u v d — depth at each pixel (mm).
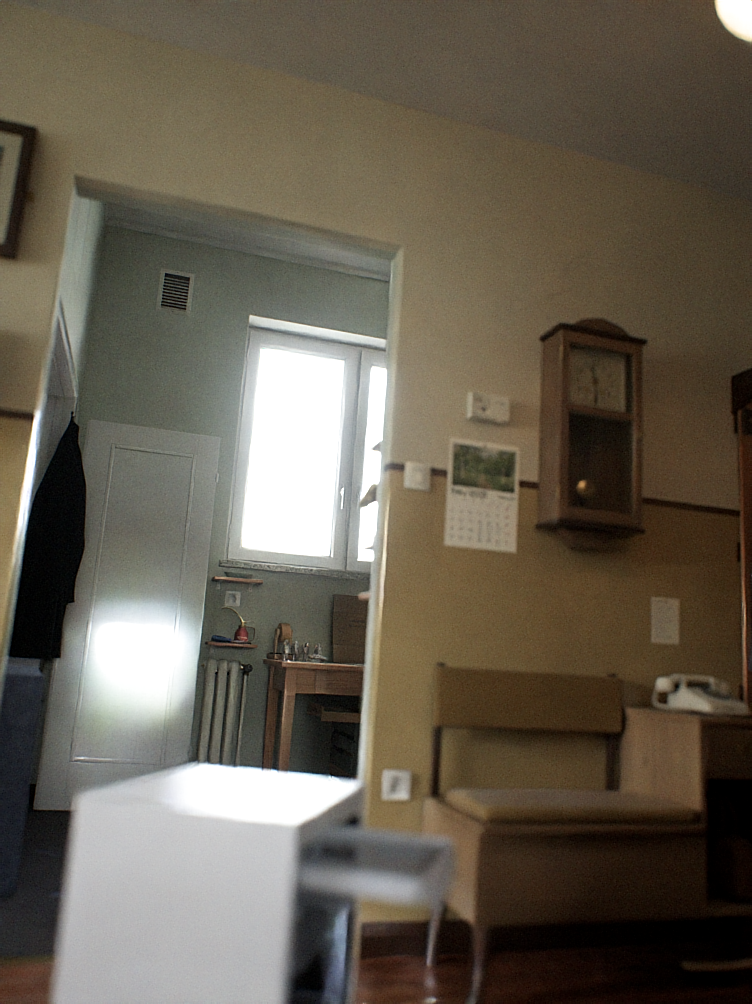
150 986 1135
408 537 2374
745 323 2897
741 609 2687
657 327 2775
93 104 2304
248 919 1119
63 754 3708
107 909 1173
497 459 2502
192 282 4415
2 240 2142
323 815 1256
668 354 2770
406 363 2466
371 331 4693
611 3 2151
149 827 1182
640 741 2339
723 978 2083
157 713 3882
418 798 2255
